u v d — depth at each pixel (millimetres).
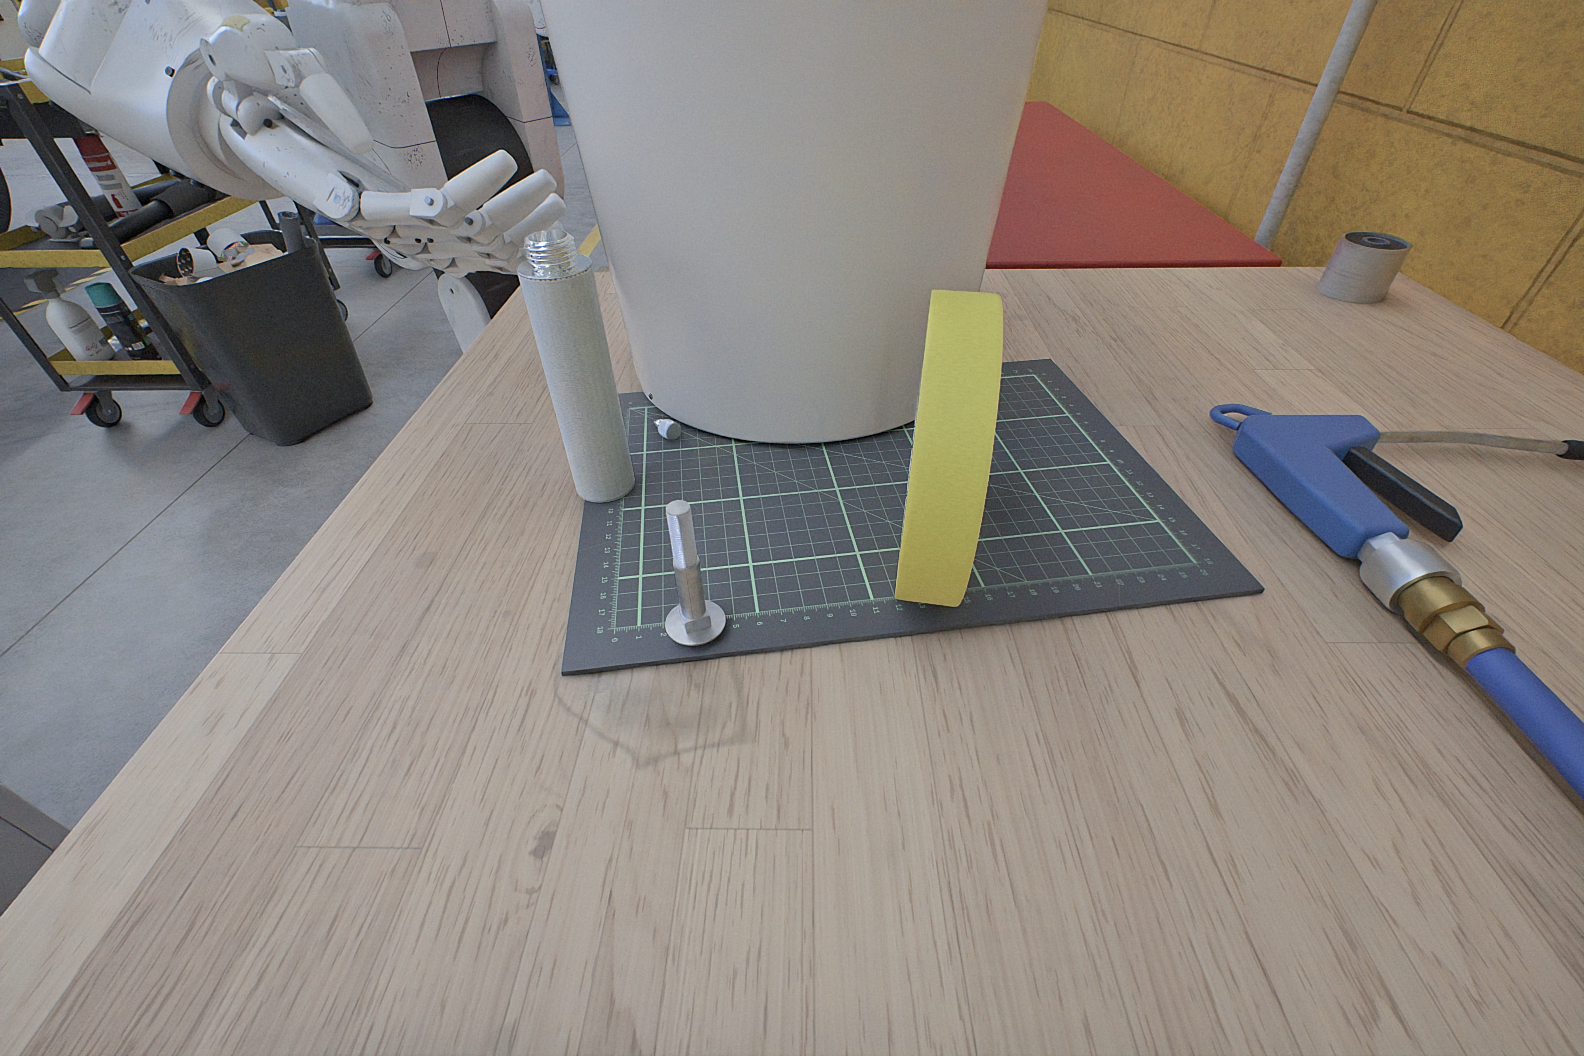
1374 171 609
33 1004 190
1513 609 292
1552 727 230
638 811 230
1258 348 478
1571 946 196
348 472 1938
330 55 653
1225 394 432
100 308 1903
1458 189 531
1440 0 546
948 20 263
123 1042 183
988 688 266
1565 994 187
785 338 339
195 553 1687
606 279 594
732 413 377
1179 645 280
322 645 287
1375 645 279
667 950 198
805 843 221
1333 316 516
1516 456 377
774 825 226
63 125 1708
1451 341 482
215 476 1933
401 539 337
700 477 367
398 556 328
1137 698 261
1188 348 480
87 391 2073
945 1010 186
